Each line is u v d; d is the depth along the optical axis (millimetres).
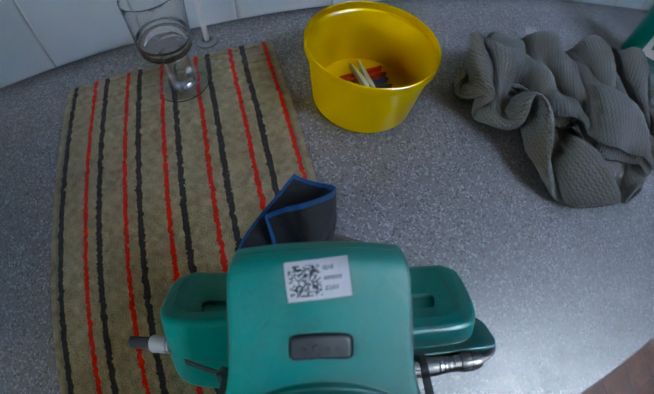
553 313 321
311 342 112
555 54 403
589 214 377
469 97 405
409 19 387
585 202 345
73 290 304
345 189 375
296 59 460
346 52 446
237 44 470
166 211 349
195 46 466
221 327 175
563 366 295
